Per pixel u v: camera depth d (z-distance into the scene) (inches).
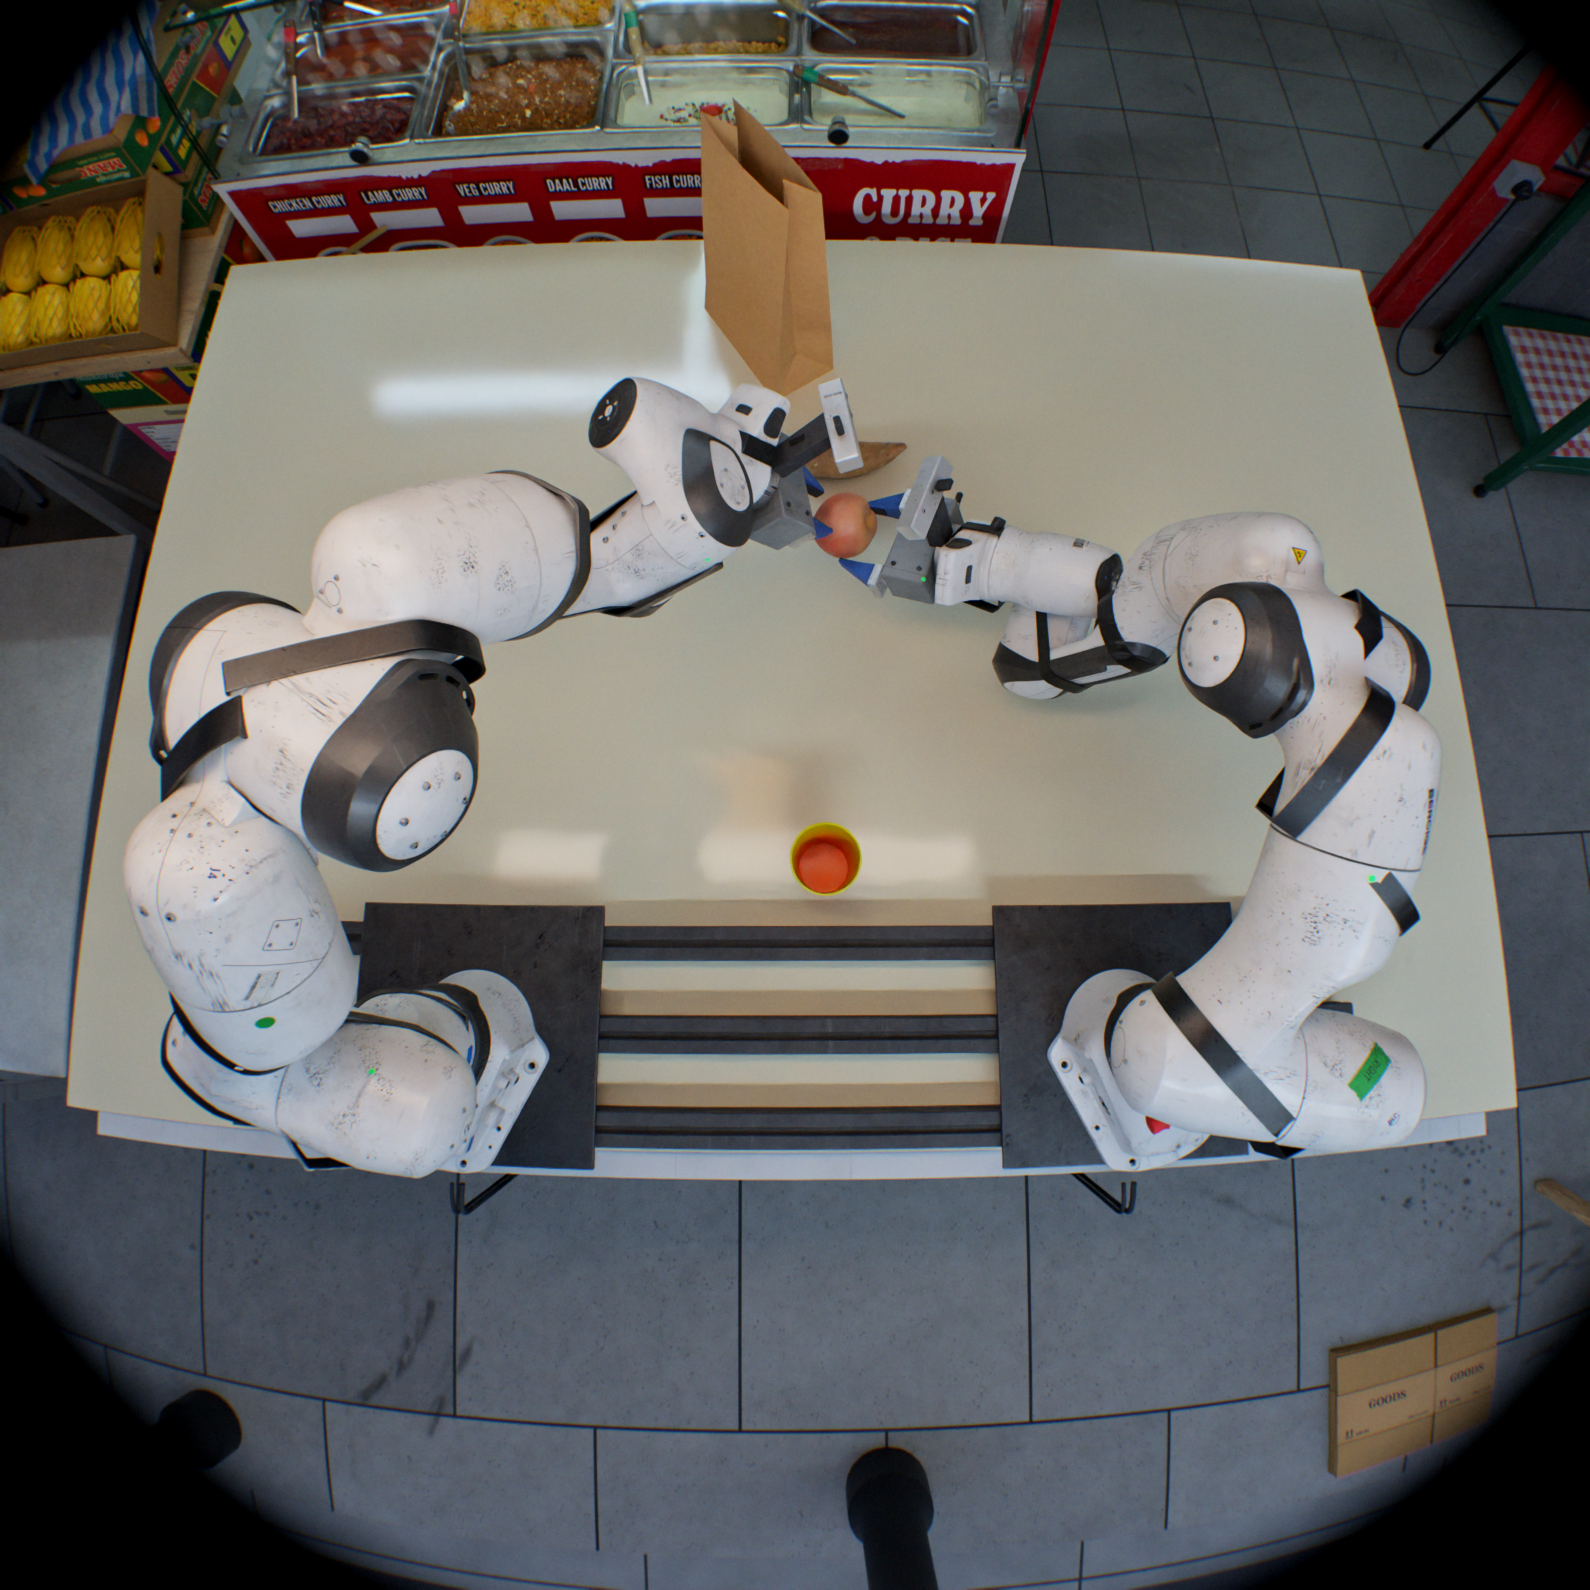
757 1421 62.71
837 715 43.66
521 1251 65.82
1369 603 26.09
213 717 17.16
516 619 21.16
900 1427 62.72
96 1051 38.52
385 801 16.86
